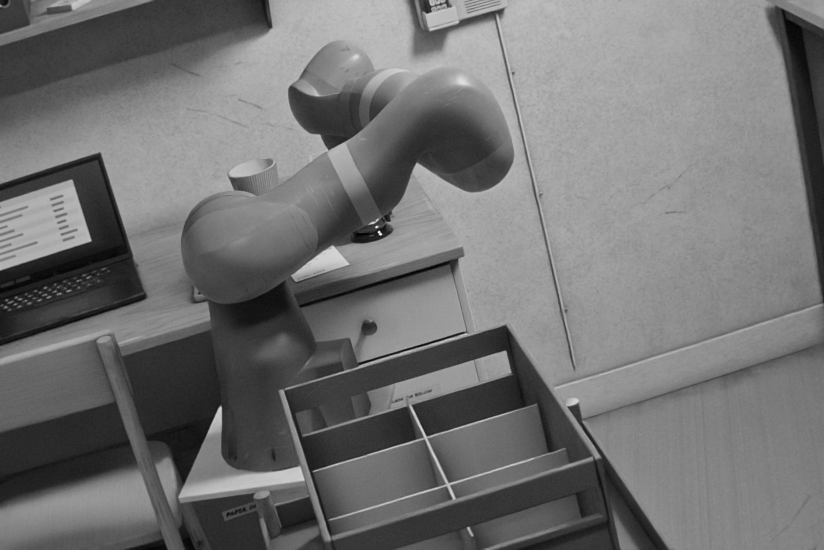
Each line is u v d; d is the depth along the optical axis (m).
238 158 3.694
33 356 2.891
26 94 3.561
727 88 3.851
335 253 3.295
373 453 2.036
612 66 3.783
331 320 3.202
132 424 2.931
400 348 3.246
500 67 3.736
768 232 3.987
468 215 3.834
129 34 3.562
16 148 3.594
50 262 3.479
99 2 3.295
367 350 3.235
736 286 4.017
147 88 3.607
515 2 3.695
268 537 2.163
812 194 3.879
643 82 3.809
